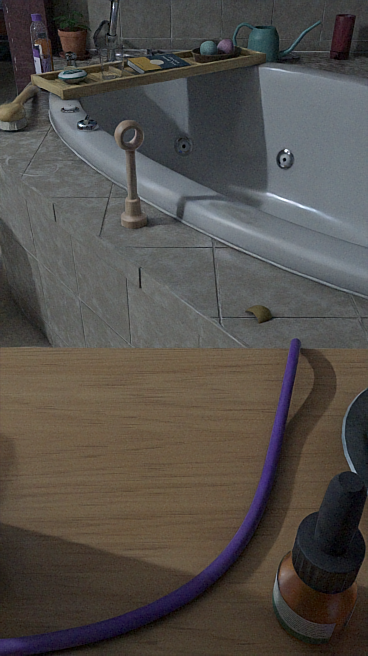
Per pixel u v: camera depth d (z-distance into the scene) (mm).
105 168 1187
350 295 843
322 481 275
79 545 246
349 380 334
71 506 262
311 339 754
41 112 1563
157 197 1061
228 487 272
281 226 921
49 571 237
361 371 341
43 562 240
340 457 287
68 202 1092
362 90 1684
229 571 237
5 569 237
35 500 265
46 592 229
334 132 1800
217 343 793
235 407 315
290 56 2132
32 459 284
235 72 1905
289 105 1866
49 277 1289
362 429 283
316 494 269
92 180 1181
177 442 294
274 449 282
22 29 2068
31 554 243
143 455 287
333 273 844
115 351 354
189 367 342
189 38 2225
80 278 1134
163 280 869
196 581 227
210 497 267
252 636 216
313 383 332
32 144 1355
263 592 230
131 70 1734
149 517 258
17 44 2100
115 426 303
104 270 1022
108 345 1154
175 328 886
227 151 2045
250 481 275
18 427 301
